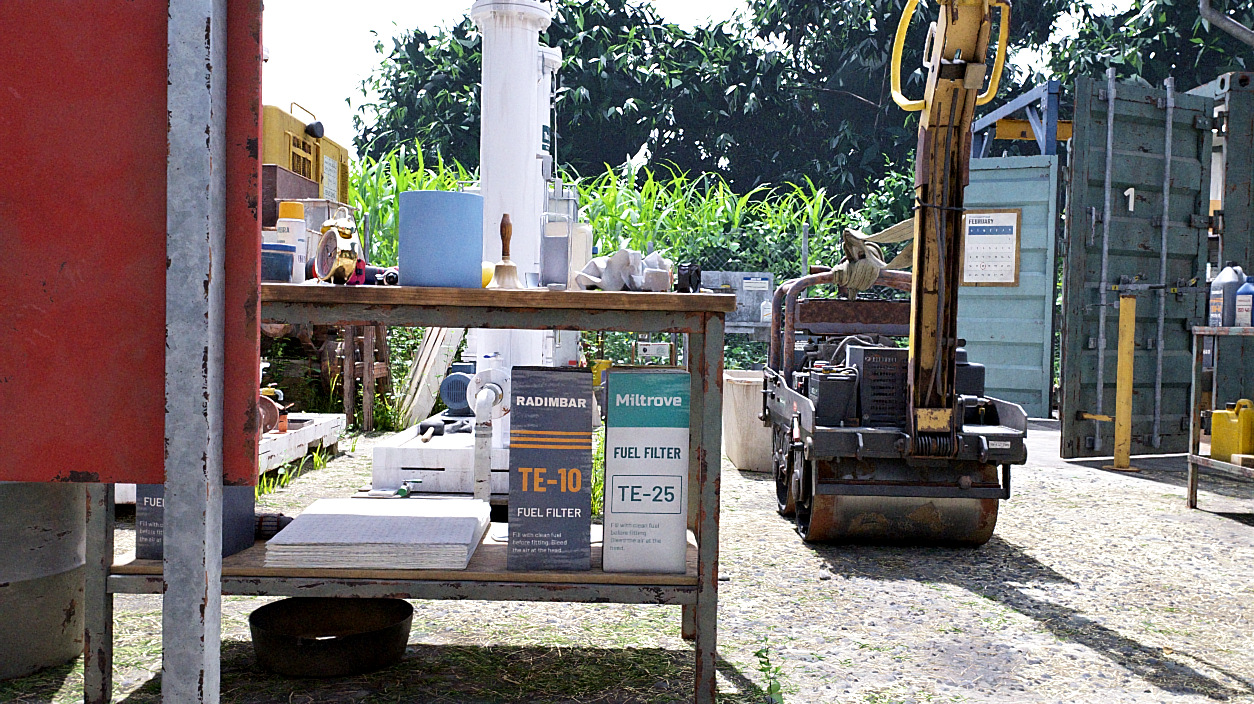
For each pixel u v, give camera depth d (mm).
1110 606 3043
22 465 1018
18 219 1011
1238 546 3971
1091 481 5538
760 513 4403
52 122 1008
